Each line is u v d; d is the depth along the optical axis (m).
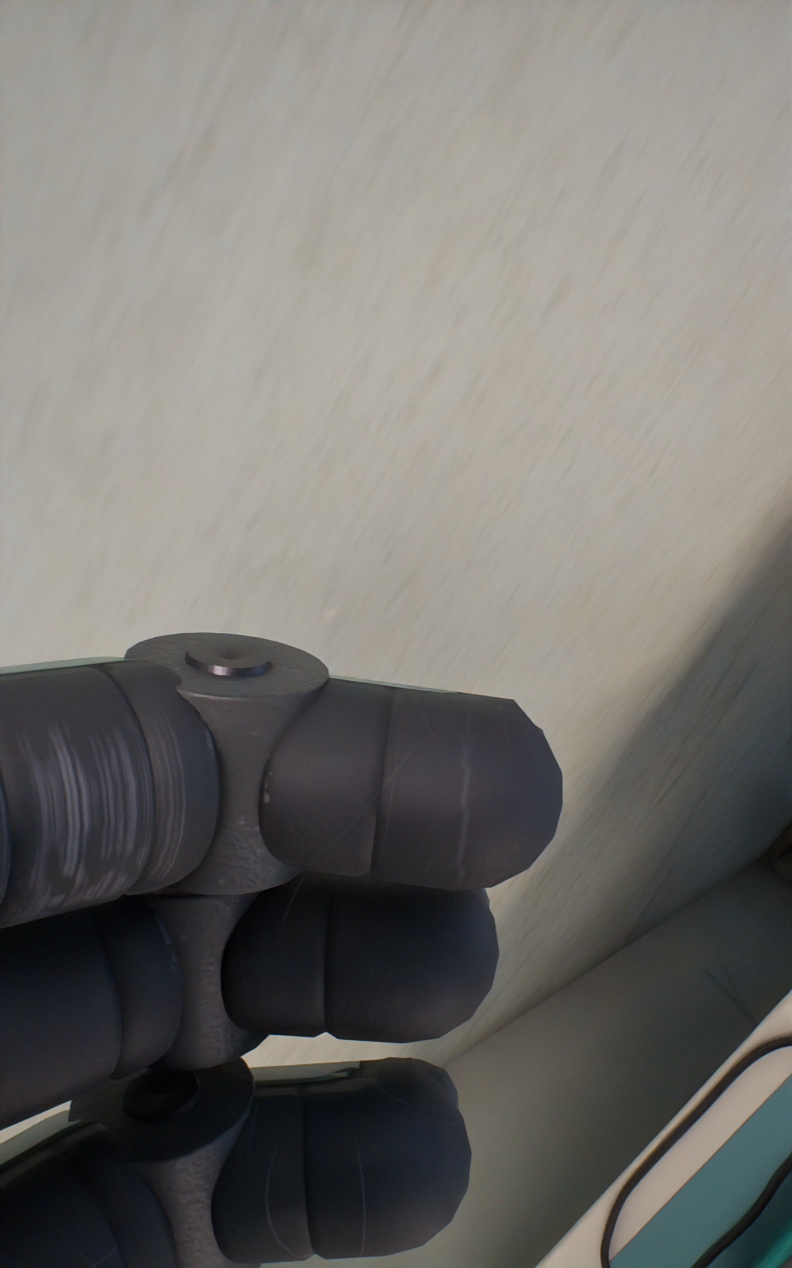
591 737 0.543
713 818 0.916
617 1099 0.880
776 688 0.757
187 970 0.089
